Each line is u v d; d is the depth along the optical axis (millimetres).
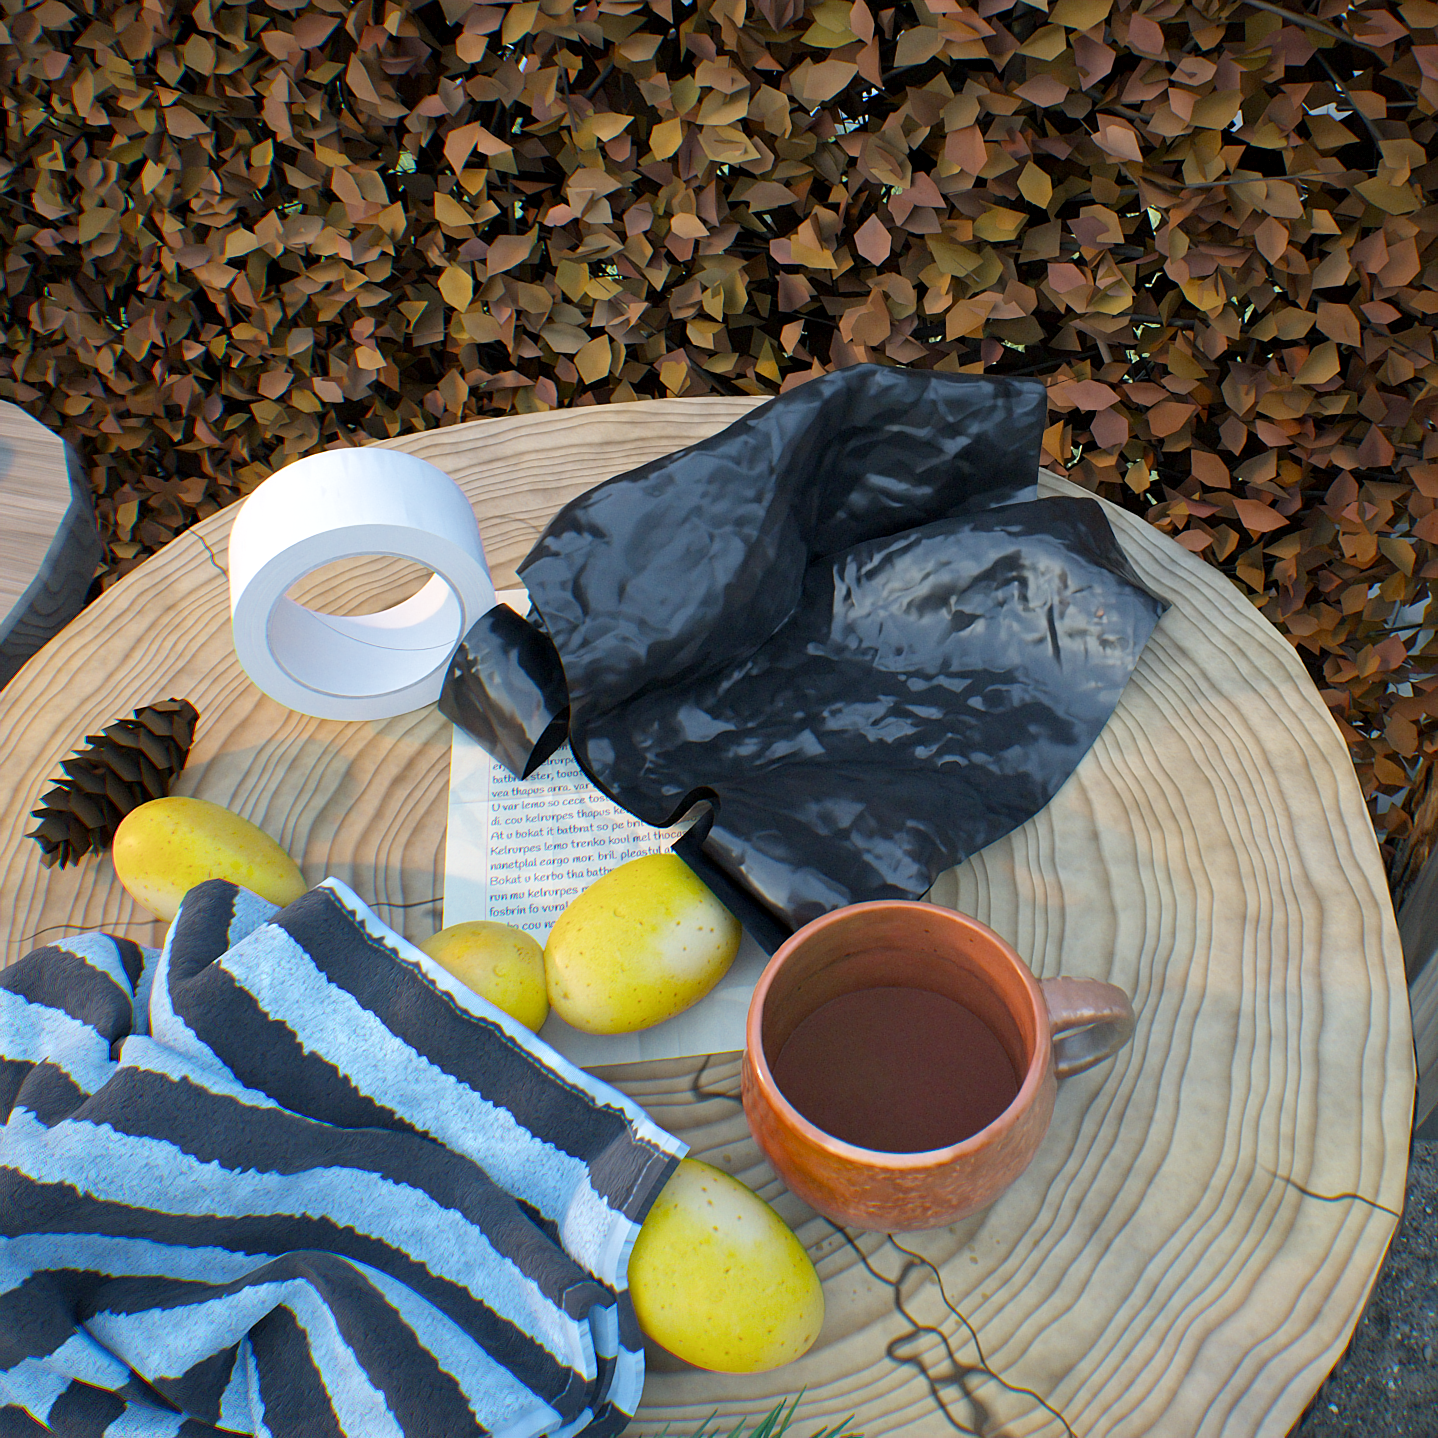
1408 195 846
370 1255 347
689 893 433
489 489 647
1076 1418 342
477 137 887
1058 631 572
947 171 891
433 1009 379
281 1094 356
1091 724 557
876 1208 354
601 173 907
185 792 488
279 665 489
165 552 591
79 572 666
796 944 392
